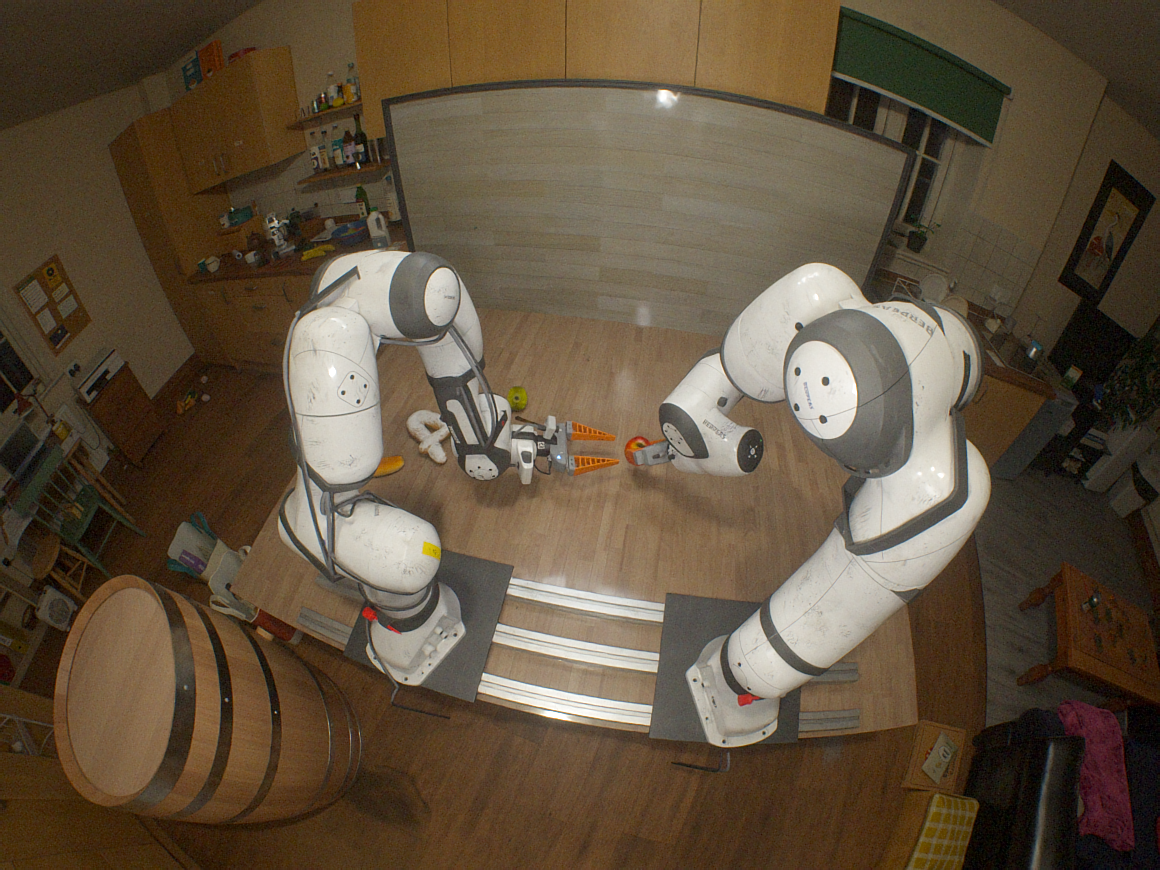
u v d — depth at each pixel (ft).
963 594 4.742
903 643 2.295
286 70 4.284
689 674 2.174
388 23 3.333
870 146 2.753
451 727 3.949
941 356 0.700
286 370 1.228
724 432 1.972
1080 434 5.104
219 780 1.393
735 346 1.342
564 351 4.552
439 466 3.445
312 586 2.616
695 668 2.198
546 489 3.312
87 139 2.856
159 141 3.994
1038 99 2.190
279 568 2.678
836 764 3.418
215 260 6.079
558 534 3.037
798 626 1.155
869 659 2.261
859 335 0.704
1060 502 5.697
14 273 2.314
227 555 4.164
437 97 3.206
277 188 6.430
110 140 3.436
